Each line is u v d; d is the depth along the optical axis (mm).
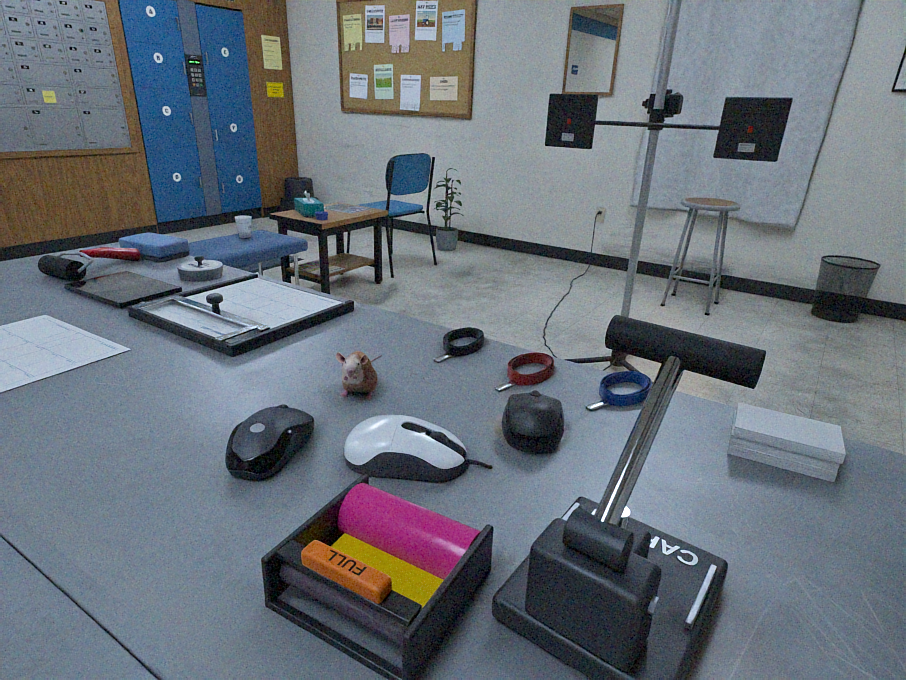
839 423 2421
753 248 3948
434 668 340
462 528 390
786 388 2701
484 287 3991
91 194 4541
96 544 424
